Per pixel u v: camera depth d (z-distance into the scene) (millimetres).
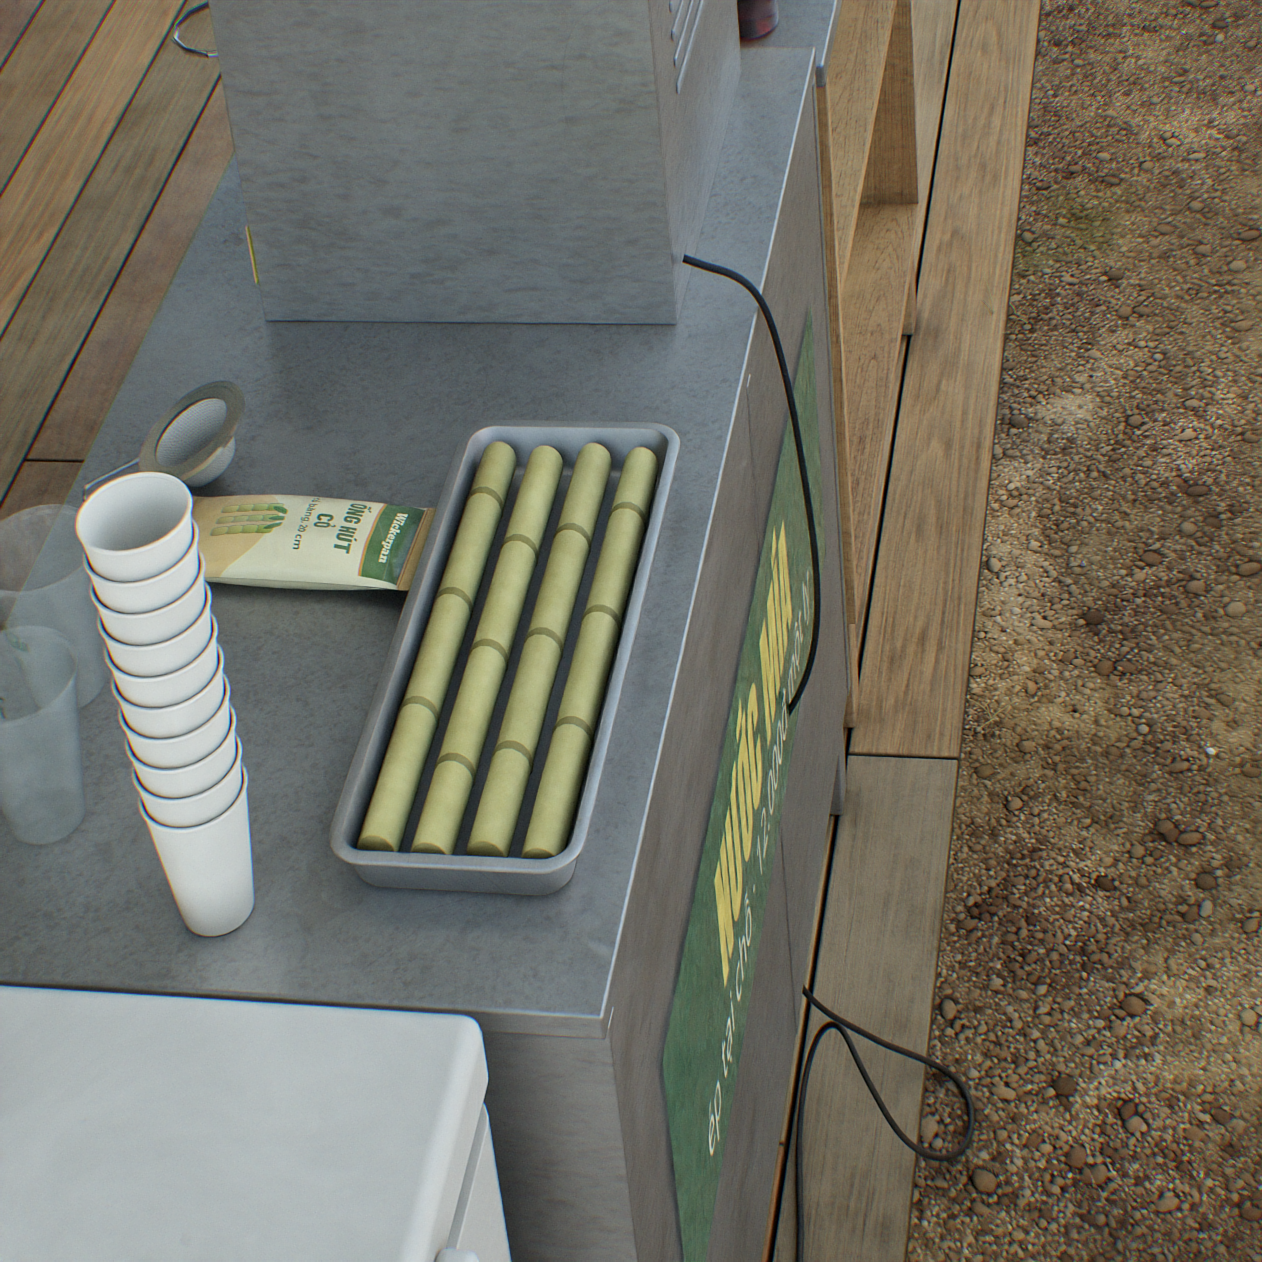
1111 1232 2864
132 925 2073
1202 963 3116
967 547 3696
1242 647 3489
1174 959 3125
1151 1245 2846
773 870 2750
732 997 2498
